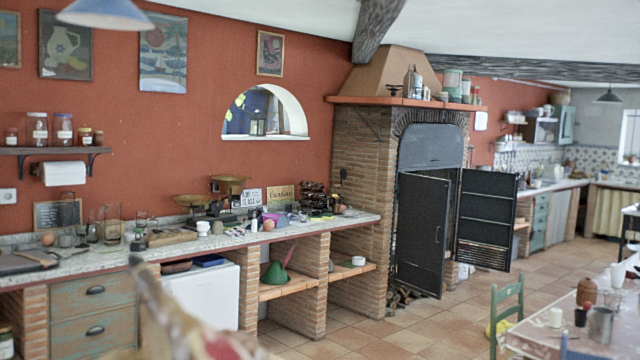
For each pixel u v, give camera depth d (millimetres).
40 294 2505
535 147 8012
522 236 6745
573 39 3937
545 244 7186
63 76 3003
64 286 2618
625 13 2953
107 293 2784
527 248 6756
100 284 2751
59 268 2553
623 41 3906
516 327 2536
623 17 3062
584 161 8692
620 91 8261
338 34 4317
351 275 4190
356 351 3861
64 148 2889
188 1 3279
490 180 4960
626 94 8219
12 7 2794
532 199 6669
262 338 3994
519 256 6785
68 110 3062
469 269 5944
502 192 4904
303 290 4056
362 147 4473
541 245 7070
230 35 3805
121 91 3275
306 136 4502
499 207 4929
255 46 3979
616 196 7890
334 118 4678
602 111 8472
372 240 4444
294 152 4404
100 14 1774
